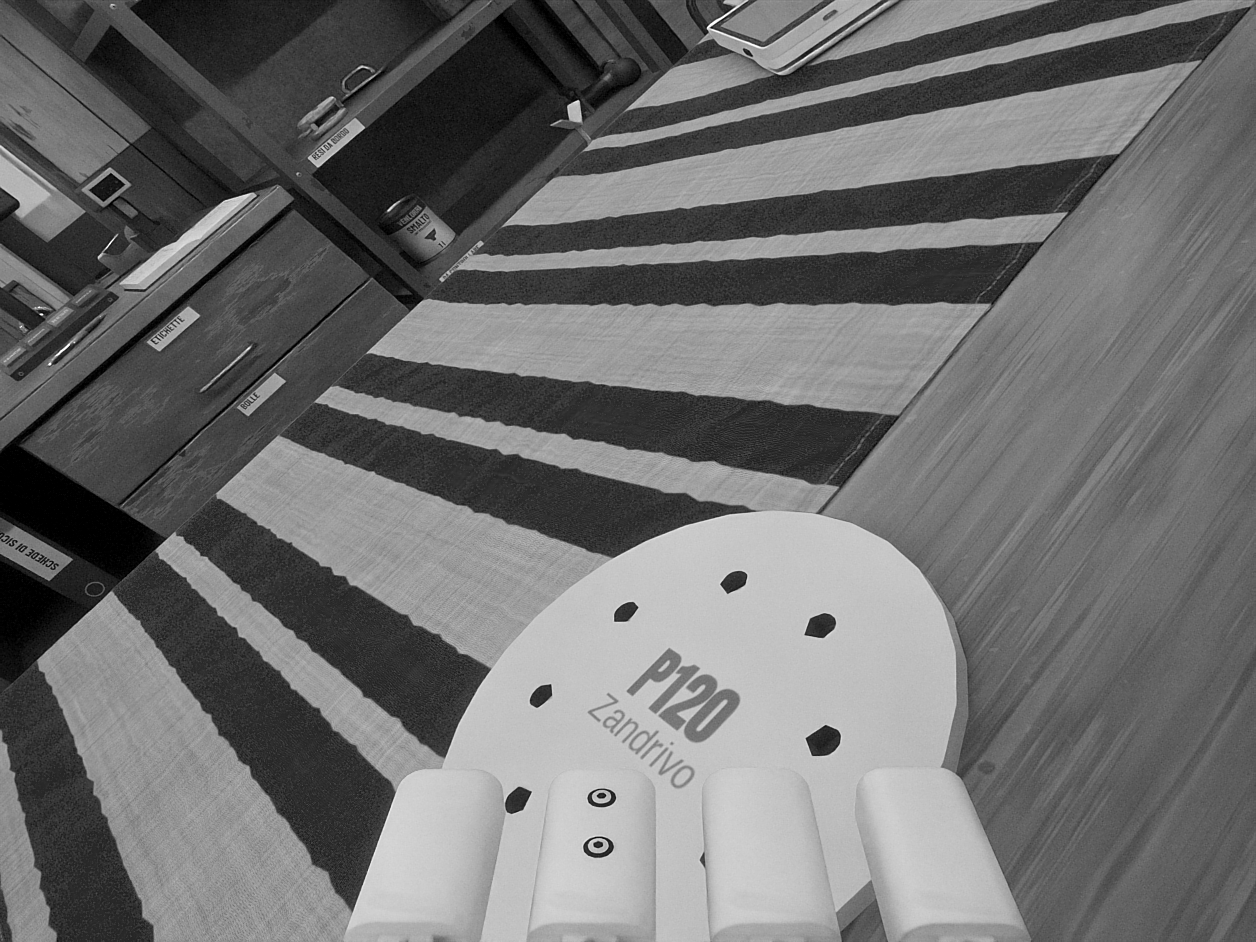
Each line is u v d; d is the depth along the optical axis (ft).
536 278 1.929
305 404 5.779
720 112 2.026
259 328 5.578
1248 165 0.986
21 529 5.633
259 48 7.203
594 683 0.938
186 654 1.579
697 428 1.205
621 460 1.252
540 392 1.538
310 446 1.962
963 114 1.408
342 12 7.462
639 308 1.555
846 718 0.753
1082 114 1.226
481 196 7.802
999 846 0.641
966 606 0.793
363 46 7.581
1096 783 0.636
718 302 1.416
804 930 0.371
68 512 7.015
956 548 0.843
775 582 0.901
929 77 1.566
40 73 6.559
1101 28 1.360
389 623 1.286
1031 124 1.279
